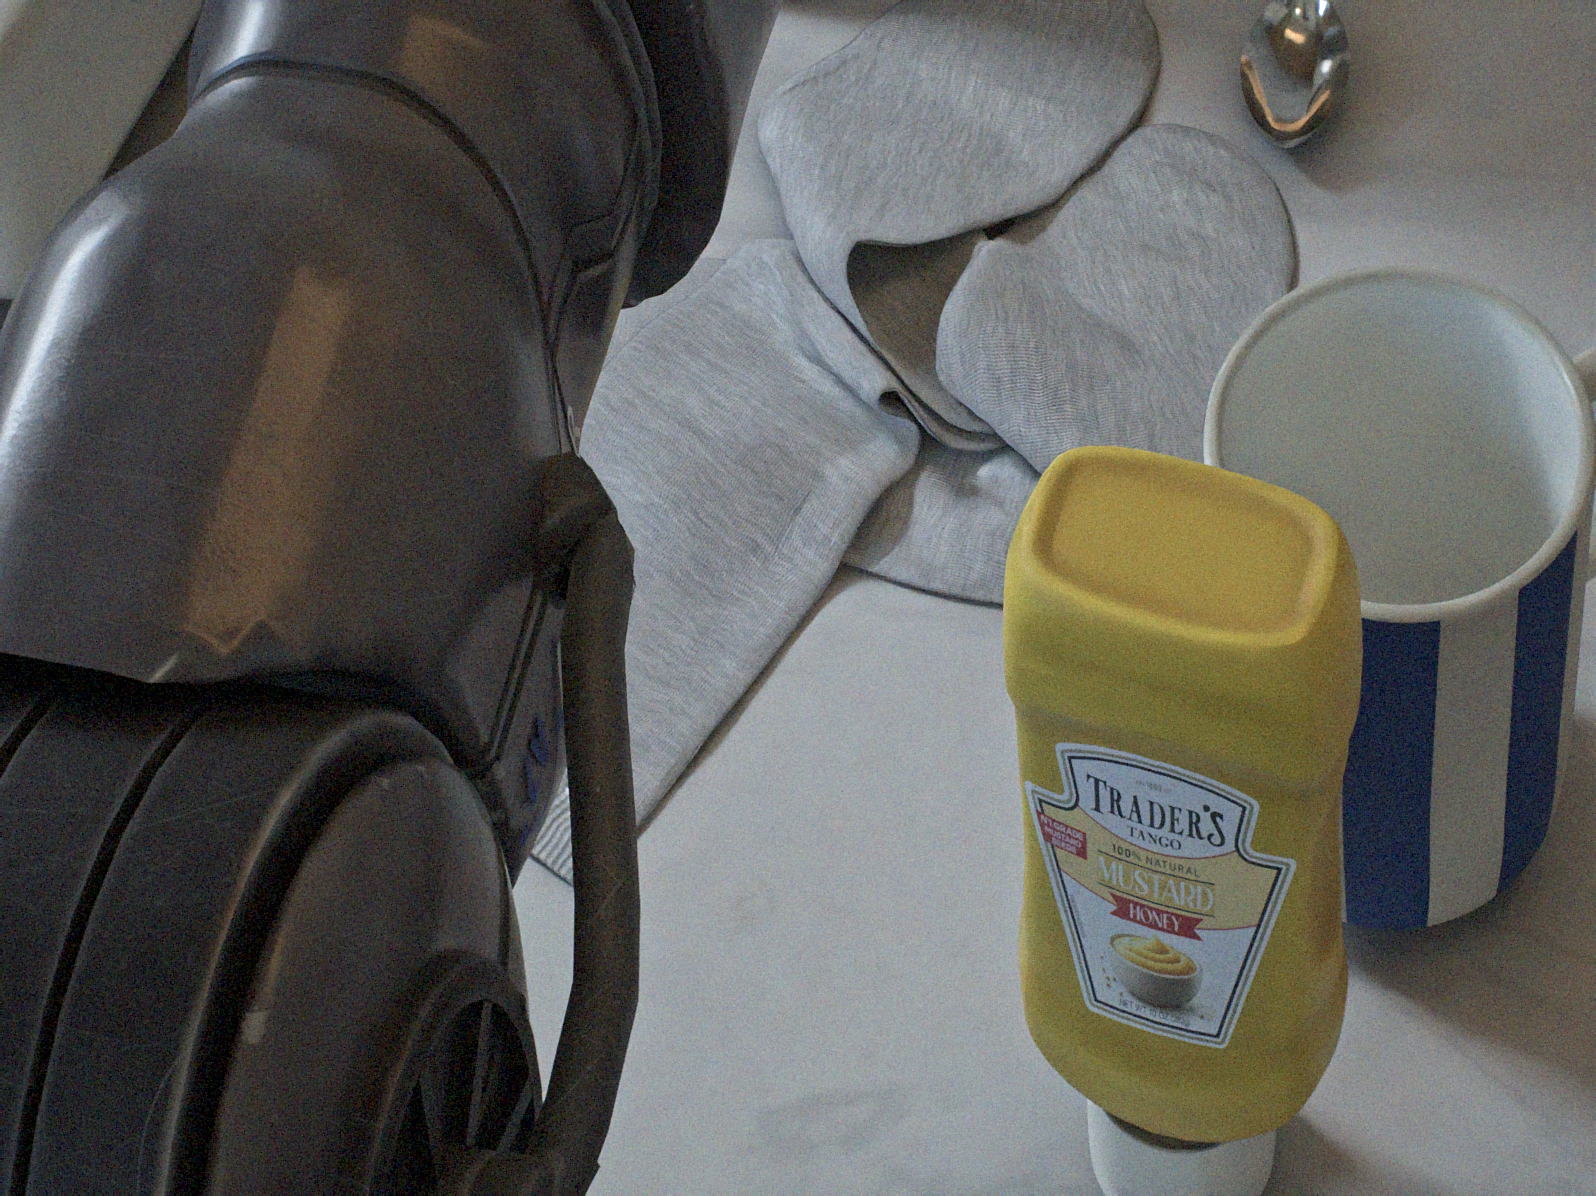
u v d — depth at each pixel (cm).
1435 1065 98.7
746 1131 98.7
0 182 110.3
